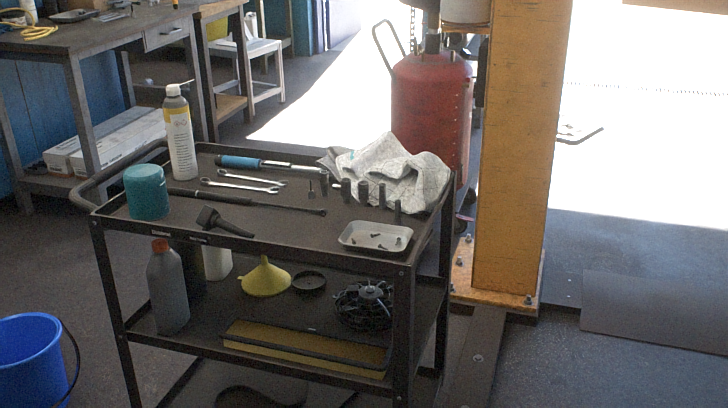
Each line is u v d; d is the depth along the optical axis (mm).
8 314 2546
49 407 2024
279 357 1587
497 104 2202
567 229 3110
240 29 4187
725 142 4091
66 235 3107
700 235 3046
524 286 2480
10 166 3168
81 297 2645
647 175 3656
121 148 3310
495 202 2364
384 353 1565
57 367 2027
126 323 1678
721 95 4953
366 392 1477
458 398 2044
